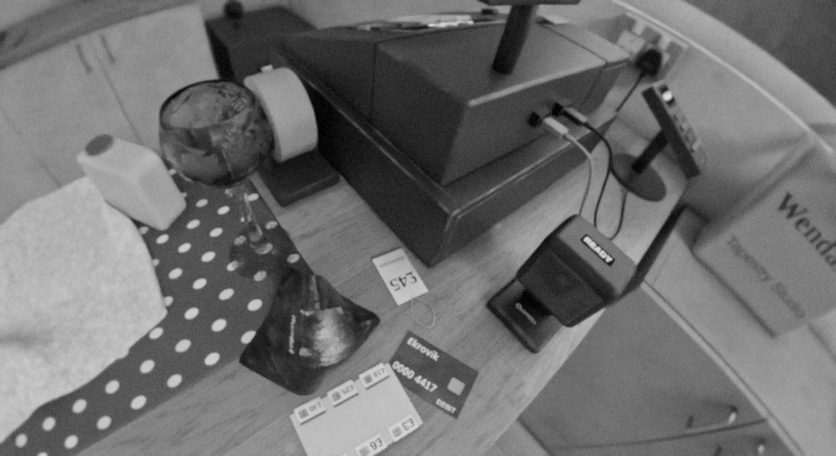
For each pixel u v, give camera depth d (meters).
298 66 0.411
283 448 0.249
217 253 0.350
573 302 0.265
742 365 0.411
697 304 0.475
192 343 0.288
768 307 0.448
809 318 0.383
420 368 0.308
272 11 1.561
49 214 0.337
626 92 0.654
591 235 0.264
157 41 1.019
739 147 0.511
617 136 0.645
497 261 0.399
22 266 0.286
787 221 0.382
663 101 0.439
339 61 0.337
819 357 0.434
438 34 0.307
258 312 0.318
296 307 0.267
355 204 0.423
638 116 0.658
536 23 0.395
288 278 0.303
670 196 0.547
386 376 0.297
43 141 0.926
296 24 1.469
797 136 0.410
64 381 0.230
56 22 0.787
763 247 0.429
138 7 0.876
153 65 1.070
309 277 0.260
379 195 0.380
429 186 0.303
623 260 0.252
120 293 0.298
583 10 0.633
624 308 0.527
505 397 0.301
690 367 0.456
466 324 0.343
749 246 0.449
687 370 0.463
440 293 0.362
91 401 0.233
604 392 0.656
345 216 0.409
